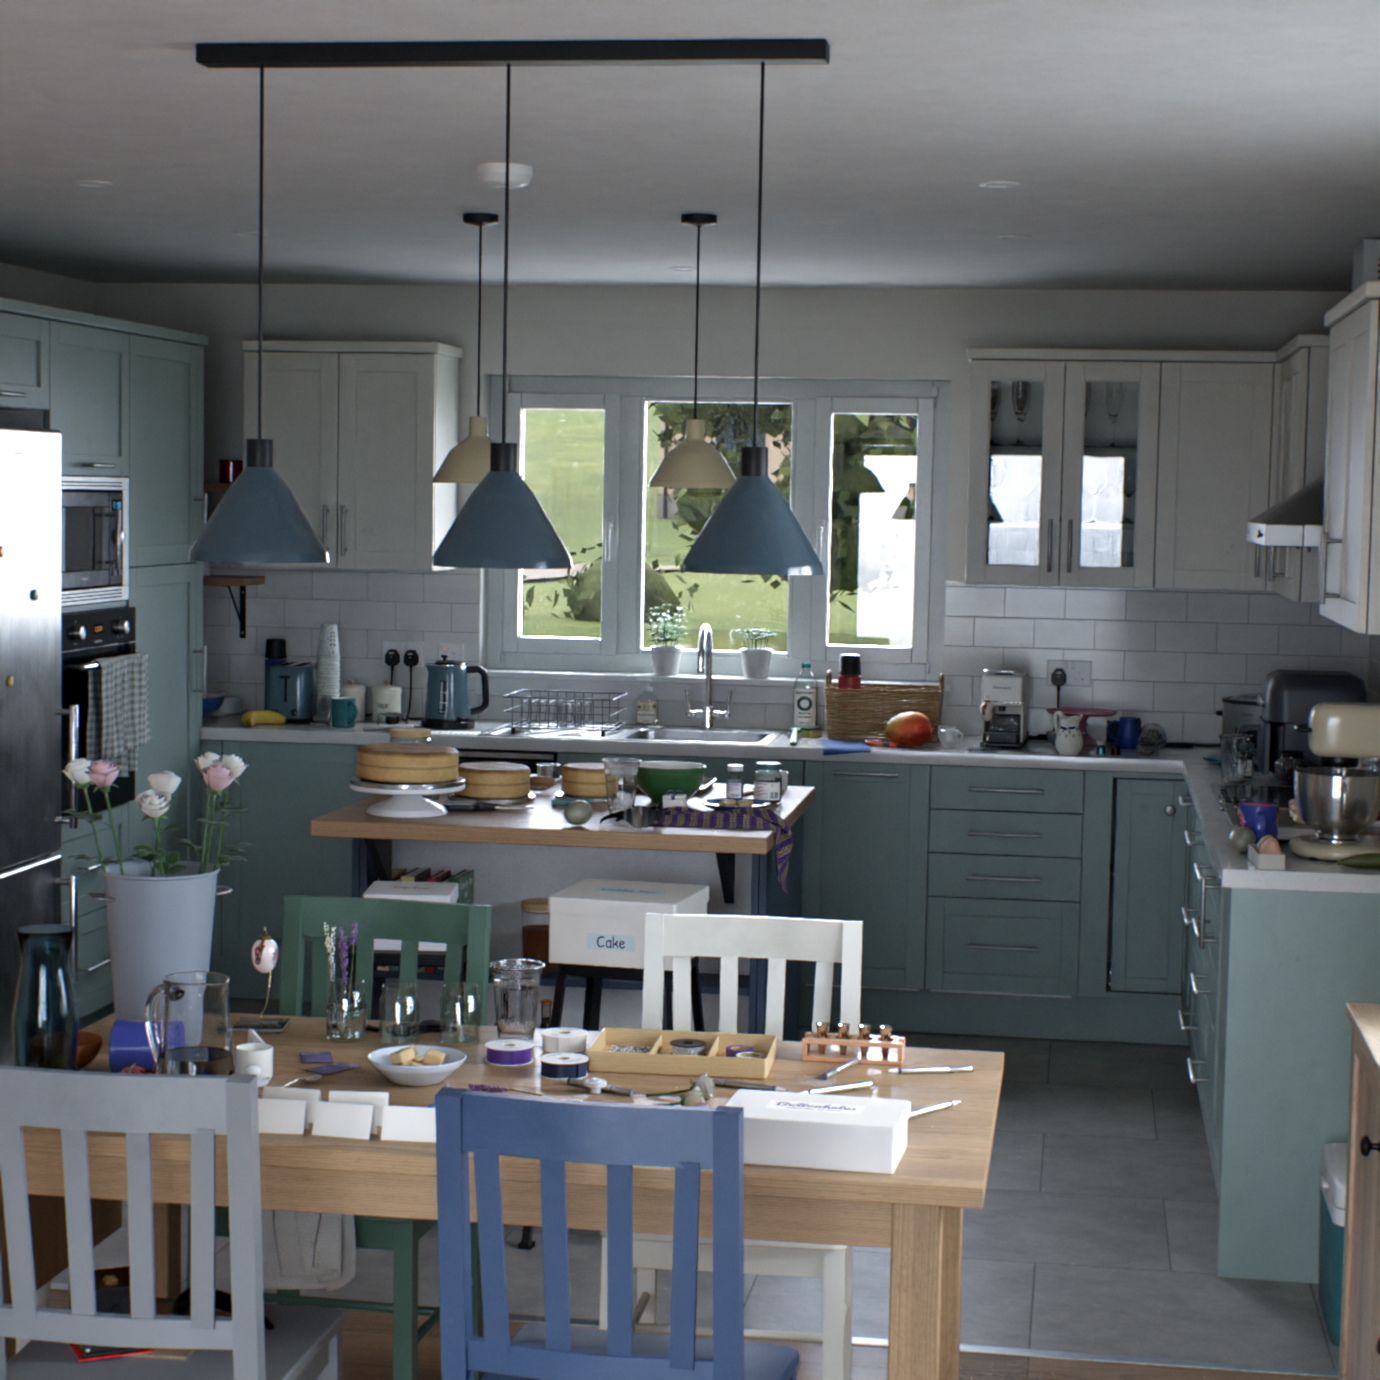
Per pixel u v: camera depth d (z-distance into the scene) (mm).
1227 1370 5092
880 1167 3656
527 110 4727
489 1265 3401
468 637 8924
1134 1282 5654
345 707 8515
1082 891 8077
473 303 8841
